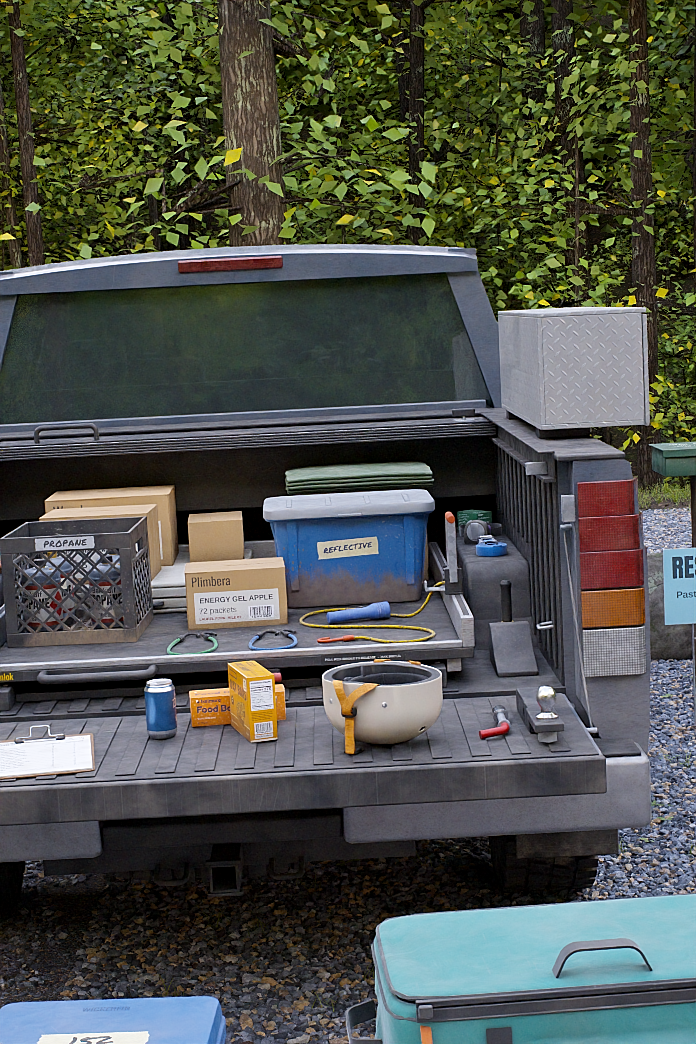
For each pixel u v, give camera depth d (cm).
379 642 423.0
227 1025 426.2
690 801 592.2
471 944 211.0
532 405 447.2
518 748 353.2
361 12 2457.3
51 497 513.9
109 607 438.9
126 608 438.6
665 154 2422.4
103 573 437.7
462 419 526.9
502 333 511.7
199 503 540.9
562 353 430.1
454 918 218.8
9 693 410.6
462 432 519.9
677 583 679.7
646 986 196.6
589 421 432.4
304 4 2371.3
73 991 452.8
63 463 538.5
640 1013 197.0
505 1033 196.1
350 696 352.0
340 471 508.2
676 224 3227.9
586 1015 196.6
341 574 474.2
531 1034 196.5
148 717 375.6
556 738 355.2
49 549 437.0
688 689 751.2
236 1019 429.9
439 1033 195.7
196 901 516.9
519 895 507.9
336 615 449.3
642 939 209.9
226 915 503.7
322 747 362.0
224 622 452.3
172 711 375.7
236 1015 432.3
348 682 354.8
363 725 354.3
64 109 2352.5
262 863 409.8
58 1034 212.9
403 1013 196.4
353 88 2266.6
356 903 508.4
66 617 439.4
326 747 361.8
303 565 473.3
